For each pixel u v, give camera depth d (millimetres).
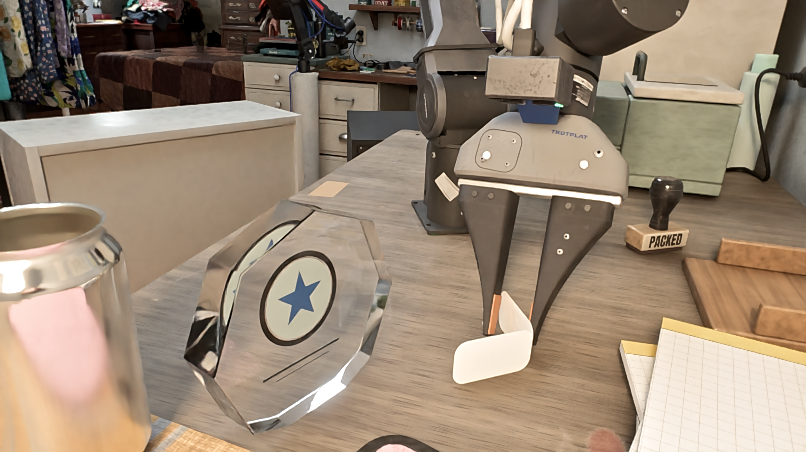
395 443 287
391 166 797
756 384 291
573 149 351
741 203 695
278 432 295
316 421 304
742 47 858
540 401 326
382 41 3482
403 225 582
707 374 298
